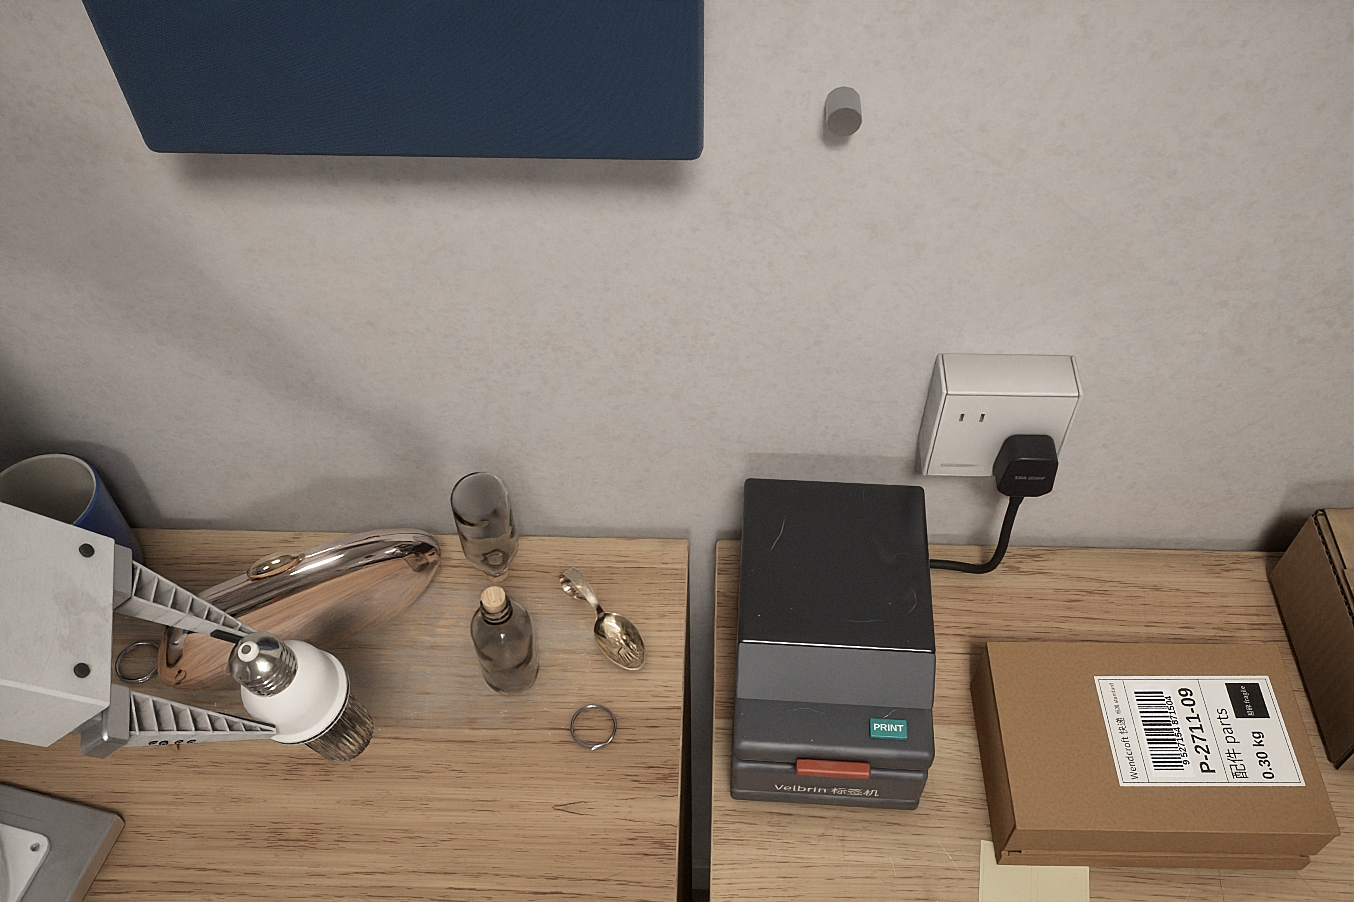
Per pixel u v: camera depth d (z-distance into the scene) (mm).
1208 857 738
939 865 761
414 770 803
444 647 859
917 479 872
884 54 599
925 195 668
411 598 845
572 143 577
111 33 539
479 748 812
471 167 663
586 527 933
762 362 779
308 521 939
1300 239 685
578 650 856
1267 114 621
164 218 699
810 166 655
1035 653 782
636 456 861
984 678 793
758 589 760
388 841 774
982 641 858
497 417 831
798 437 838
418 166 663
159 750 814
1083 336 751
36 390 825
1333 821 713
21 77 627
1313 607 818
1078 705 760
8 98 638
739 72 610
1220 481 862
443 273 726
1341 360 761
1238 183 655
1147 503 886
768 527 789
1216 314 733
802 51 600
